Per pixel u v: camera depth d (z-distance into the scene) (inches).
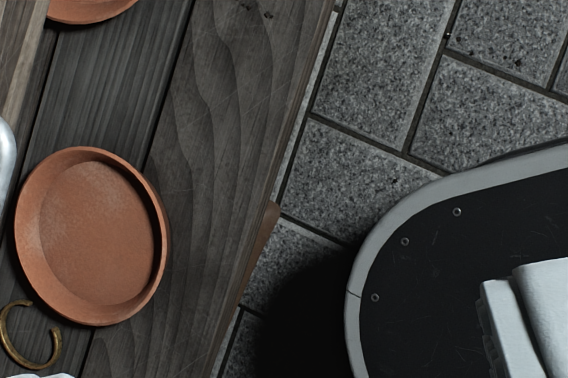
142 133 46.22
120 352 47.79
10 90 25.73
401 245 43.08
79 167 47.19
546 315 4.83
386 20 52.76
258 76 44.03
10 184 48.95
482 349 42.35
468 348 42.55
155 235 46.20
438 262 42.61
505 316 4.93
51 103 47.68
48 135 47.91
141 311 47.18
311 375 56.29
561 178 40.56
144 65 45.84
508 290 5.07
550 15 50.01
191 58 45.02
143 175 46.02
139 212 46.36
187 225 45.92
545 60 50.31
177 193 45.93
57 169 47.30
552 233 40.90
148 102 45.96
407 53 52.56
